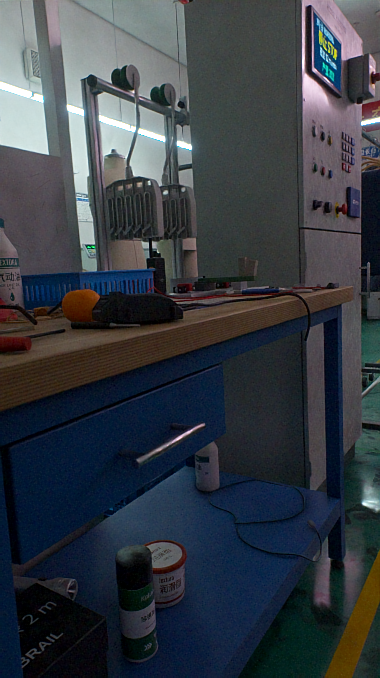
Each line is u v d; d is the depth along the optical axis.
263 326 0.875
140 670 0.851
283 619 1.261
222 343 0.803
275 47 1.503
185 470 1.664
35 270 1.194
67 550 1.227
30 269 1.182
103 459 0.576
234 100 1.598
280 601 1.049
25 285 1.097
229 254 1.692
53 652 0.743
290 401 1.652
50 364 0.469
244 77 1.569
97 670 0.816
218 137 1.648
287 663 1.126
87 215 5.652
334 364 1.362
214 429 0.794
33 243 1.187
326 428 1.403
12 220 1.136
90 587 1.078
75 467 0.539
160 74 6.733
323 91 1.636
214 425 0.794
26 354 0.478
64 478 0.526
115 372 0.548
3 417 0.457
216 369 0.793
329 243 1.754
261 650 1.166
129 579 0.847
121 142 6.112
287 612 1.284
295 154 1.517
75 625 0.795
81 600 1.038
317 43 1.532
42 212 1.207
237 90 1.588
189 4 1.634
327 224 1.727
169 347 0.634
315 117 1.583
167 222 1.497
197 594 1.034
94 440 0.562
